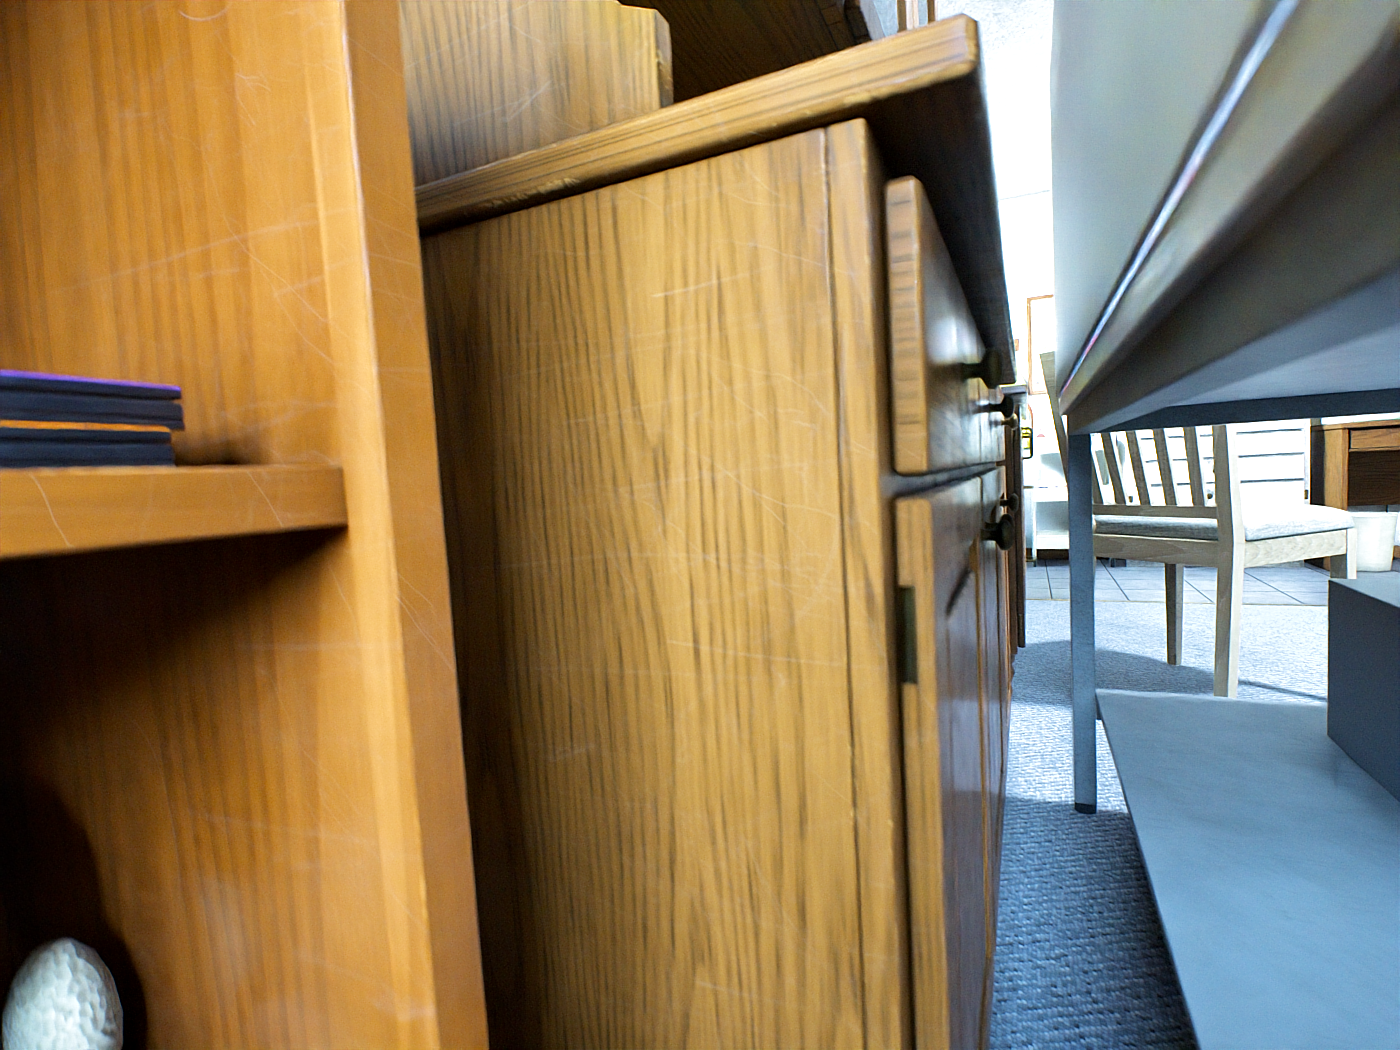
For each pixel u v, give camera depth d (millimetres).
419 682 212
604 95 386
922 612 355
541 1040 458
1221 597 1580
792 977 375
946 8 2481
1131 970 891
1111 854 1150
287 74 210
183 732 268
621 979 425
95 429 178
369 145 200
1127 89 366
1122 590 3323
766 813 373
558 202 393
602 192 380
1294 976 568
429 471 218
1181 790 887
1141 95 325
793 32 784
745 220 347
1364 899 657
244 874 259
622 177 371
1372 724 885
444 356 440
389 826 216
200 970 278
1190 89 233
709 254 357
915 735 363
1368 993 546
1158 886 695
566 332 399
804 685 357
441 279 435
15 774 333
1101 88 478
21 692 323
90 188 261
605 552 401
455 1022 222
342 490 211
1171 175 267
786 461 350
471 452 437
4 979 350
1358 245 156
